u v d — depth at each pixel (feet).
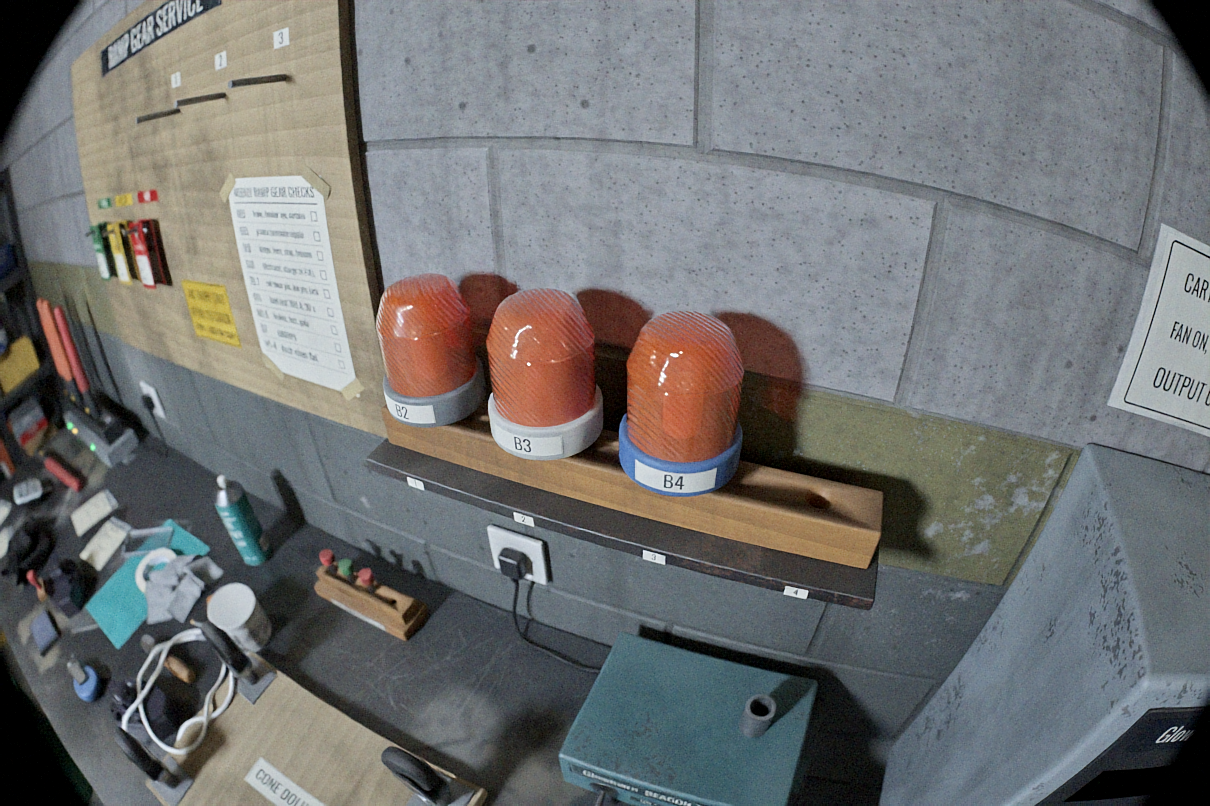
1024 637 1.523
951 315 1.483
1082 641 1.124
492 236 1.913
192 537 3.318
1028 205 1.233
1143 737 0.798
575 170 1.688
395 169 1.904
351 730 2.307
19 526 3.072
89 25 2.067
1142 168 1.006
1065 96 1.031
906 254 1.454
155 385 3.687
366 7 1.587
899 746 2.439
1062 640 1.245
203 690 2.393
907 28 1.134
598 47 1.458
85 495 3.525
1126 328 1.241
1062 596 1.341
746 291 1.695
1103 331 1.284
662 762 2.047
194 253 2.505
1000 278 1.368
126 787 1.727
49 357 5.081
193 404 3.484
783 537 1.642
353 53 1.700
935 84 1.184
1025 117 1.117
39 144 3.022
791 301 1.658
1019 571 1.756
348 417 2.608
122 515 3.404
